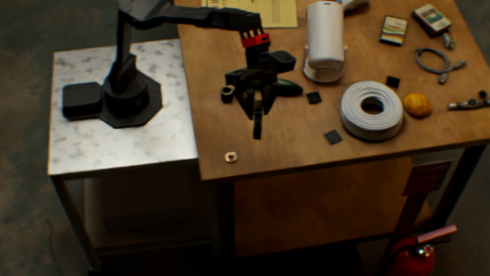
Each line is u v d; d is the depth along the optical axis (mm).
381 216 2257
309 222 2241
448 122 1758
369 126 1677
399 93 1817
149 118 1859
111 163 1777
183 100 1911
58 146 1808
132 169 1793
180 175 2216
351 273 2352
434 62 1890
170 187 2187
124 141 1821
